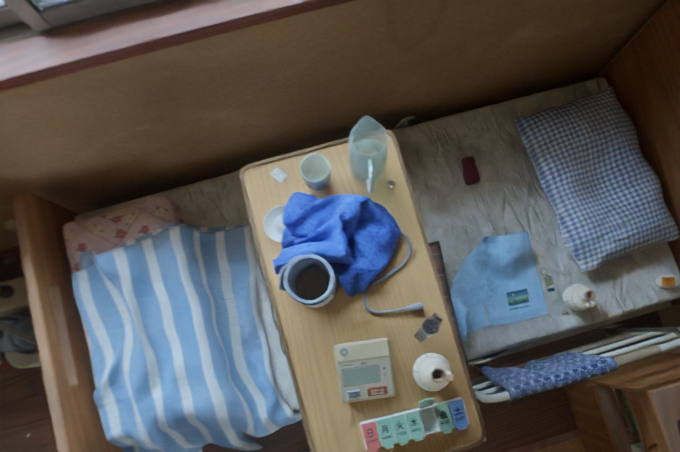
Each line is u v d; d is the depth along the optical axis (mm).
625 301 1428
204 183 1463
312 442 1008
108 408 1228
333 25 1032
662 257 1447
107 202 1613
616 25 1381
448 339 1042
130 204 1452
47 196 1440
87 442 1234
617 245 1356
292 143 1575
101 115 1113
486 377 1476
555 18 1253
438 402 1021
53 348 1205
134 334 1241
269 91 1222
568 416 1760
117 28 898
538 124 1401
